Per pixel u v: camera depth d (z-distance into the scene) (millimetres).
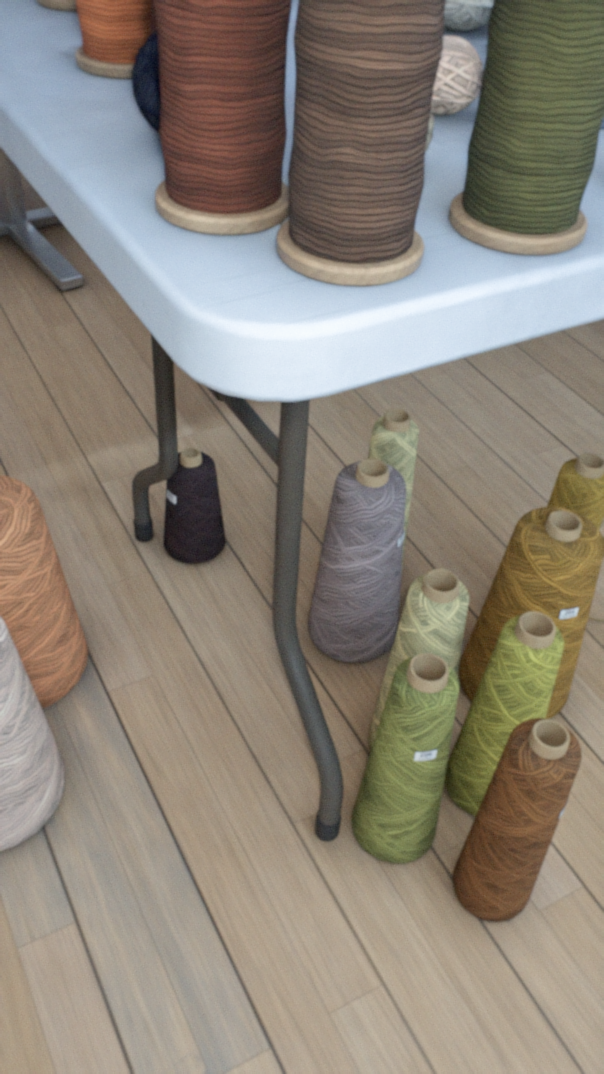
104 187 551
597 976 950
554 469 1573
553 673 928
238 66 456
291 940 963
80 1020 895
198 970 936
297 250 479
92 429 1591
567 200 499
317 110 428
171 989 921
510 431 1648
